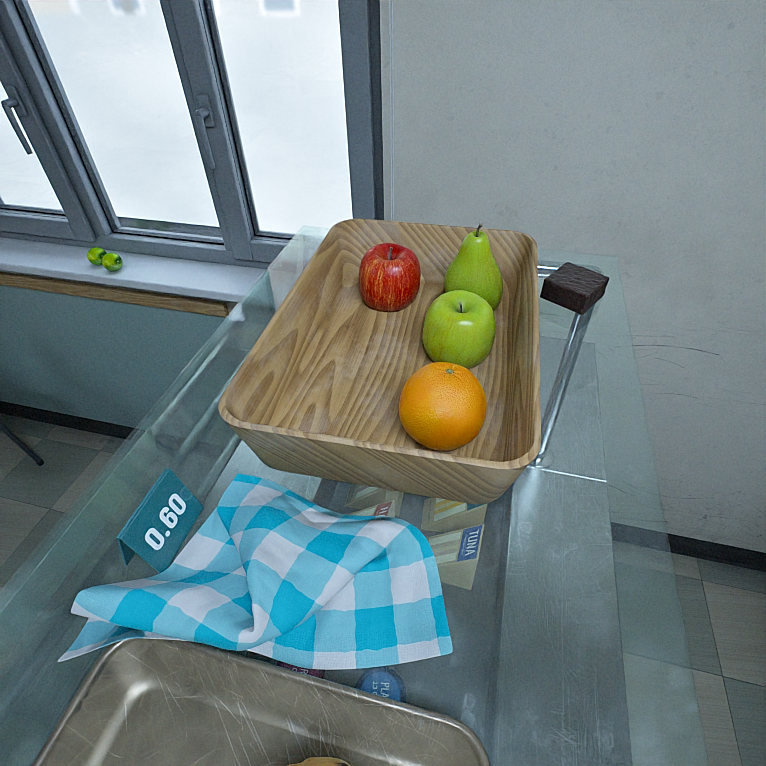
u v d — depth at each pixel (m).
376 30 0.992
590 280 0.589
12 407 2.295
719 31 0.809
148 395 1.934
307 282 0.529
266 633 0.289
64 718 0.274
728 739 1.364
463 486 0.368
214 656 0.297
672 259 1.077
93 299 1.633
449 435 0.393
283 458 0.397
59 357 1.912
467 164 1.051
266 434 0.367
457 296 0.494
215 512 0.396
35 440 2.221
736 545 1.667
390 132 0.995
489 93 0.952
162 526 0.361
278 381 0.468
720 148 0.918
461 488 0.372
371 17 0.980
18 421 2.310
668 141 0.931
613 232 1.070
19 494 2.009
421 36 0.917
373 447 0.349
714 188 0.964
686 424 1.374
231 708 0.296
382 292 0.557
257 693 0.294
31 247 1.608
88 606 0.300
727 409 1.306
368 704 0.279
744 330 1.146
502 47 0.897
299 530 0.353
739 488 1.487
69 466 2.109
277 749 0.281
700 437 1.392
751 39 0.806
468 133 1.009
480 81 0.942
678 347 1.218
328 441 0.355
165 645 0.304
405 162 1.081
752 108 0.866
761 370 1.204
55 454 2.159
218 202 1.357
